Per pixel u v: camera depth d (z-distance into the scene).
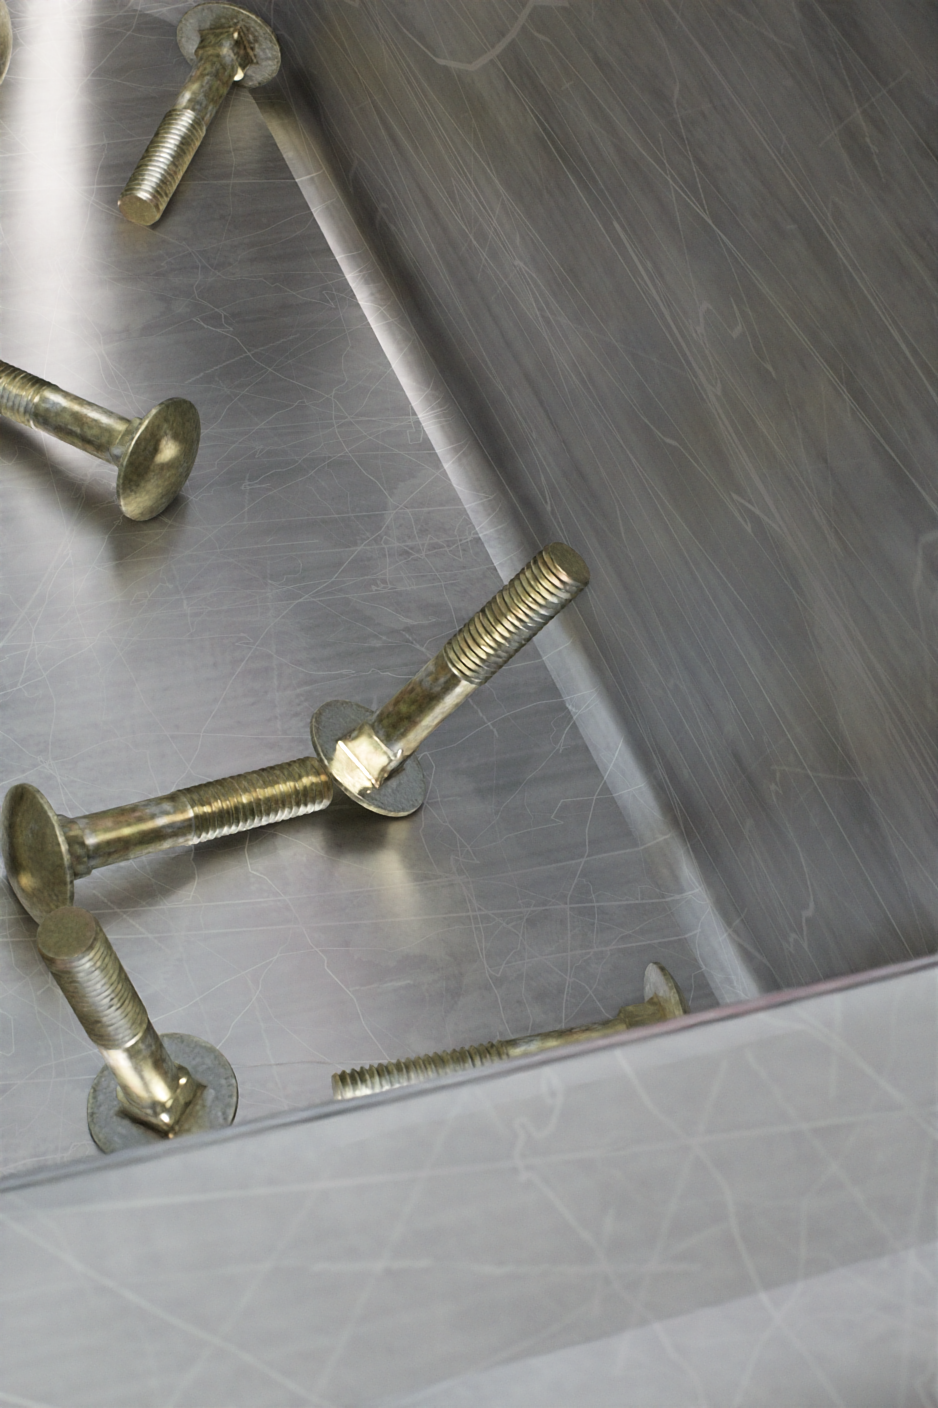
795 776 0.382
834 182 0.351
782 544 0.376
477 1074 0.179
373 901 0.400
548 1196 0.171
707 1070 0.179
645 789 0.419
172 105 0.496
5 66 0.498
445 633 0.435
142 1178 0.167
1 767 0.405
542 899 0.405
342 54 0.489
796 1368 0.164
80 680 0.418
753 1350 0.165
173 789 0.407
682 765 0.411
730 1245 0.170
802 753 0.379
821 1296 0.169
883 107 0.338
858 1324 0.167
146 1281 0.163
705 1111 0.177
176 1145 0.172
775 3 0.356
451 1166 0.171
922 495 0.343
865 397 0.352
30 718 0.412
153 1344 0.160
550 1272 0.167
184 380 0.463
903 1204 0.174
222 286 0.479
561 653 0.435
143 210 0.483
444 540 0.448
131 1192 0.166
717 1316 0.167
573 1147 0.173
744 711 0.392
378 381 0.469
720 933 0.403
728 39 0.369
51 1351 0.159
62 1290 0.161
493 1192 0.170
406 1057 0.376
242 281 0.481
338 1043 0.384
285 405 0.462
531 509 0.446
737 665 0.392
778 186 0.363
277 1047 0.382
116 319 0.470
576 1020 0.392
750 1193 0.173
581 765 0.422
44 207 0.486
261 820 0.399
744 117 0.368
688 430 0.395
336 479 0.453
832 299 0.355
